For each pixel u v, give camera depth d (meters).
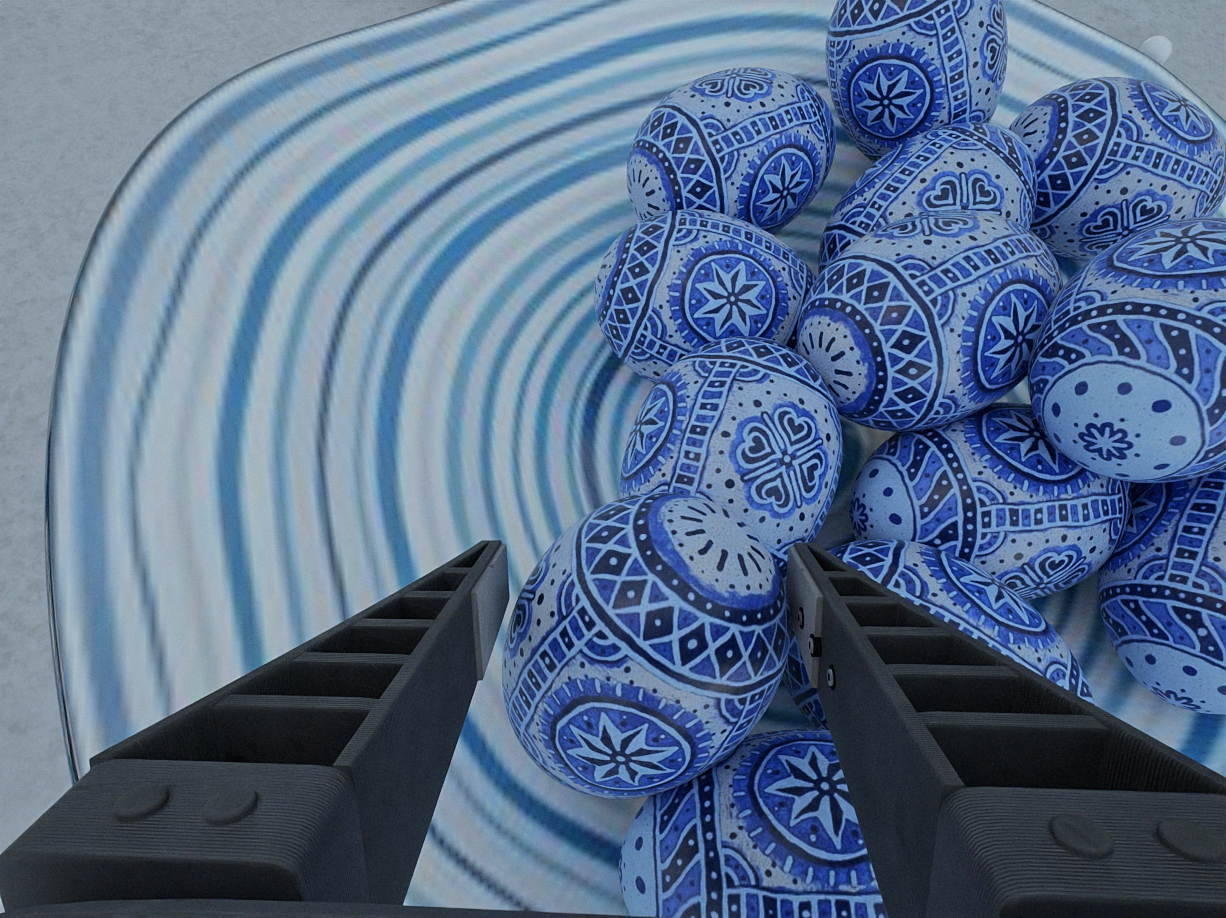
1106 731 0.079
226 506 0.167
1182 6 0.416
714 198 0.209
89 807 0.069
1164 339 0.139
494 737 0.167
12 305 0.255
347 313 0.198
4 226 0.270
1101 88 0.210
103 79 0.309
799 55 0.261
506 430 0.211
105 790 0.071
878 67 0.215
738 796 0.130
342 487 0.183
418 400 0.202
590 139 0.252
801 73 0.261
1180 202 0.211
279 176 0.198
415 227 0.218
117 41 0.320
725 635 0.119
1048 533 0.167
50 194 0.279
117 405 0.162
